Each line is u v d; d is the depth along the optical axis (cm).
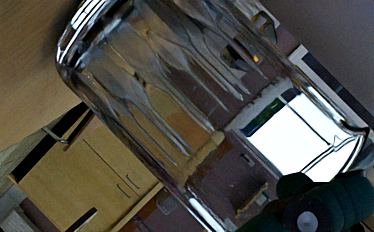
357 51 22.2
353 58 22.5
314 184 19.1
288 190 19.5
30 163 464.7
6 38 24.6
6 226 517.8
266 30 34.7
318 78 480.2
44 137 460.0
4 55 25.9
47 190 459.6
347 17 21.9
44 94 36.4
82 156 451.4
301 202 15.1
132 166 445.7
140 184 446.4
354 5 21.8
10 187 517.5
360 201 15.6
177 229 500.8
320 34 22.7
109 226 454.8
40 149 461.8
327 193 15.5
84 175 453.0
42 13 25.5
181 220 499.3
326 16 22.2
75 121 454.2
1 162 413.8
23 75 30.2
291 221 14.9
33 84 32.9
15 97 32.1
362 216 15.8
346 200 15.5
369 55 22.1
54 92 37.9
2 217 524.7
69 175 455.1
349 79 23.3
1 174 445.4
